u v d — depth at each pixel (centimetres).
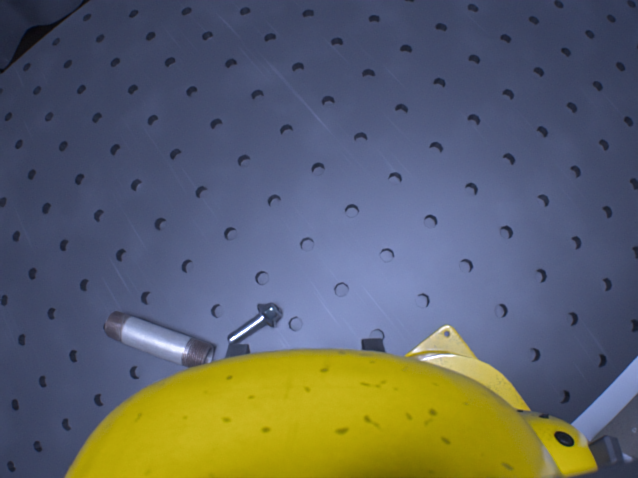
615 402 37.9
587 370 38.6
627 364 38.2
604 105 43.6
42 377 43.2
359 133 45.2
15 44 51.6
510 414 5.8
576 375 38.6
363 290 41.9
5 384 42.8
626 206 41.3
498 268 41.3
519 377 39.1
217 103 46.9
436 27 47.6
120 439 5.0
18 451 41.2
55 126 48.5
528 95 44.4
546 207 42.0
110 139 47.3
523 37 45.9
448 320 40.8
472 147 43.8
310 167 44.7
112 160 46.7
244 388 5.4
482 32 46.3
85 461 5.0
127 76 48.8
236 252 43.6
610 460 13.0
